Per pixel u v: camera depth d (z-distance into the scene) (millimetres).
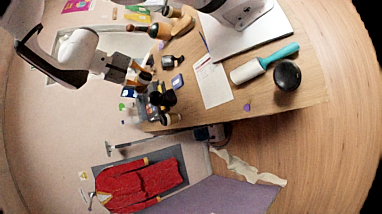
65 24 953
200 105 564
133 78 1458
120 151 1251
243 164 1323
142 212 1126
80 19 1085
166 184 1353
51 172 755
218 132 1435
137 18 1543
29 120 677
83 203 876
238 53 360
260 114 341
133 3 146
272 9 207
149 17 1671
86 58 249
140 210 1167
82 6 1075
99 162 1104
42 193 590
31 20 61
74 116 1032
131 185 1104
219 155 1658
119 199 1006
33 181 555
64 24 943
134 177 1145
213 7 245
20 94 593
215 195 1257
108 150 1013
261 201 870
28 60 109
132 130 1364
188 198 1324
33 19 65
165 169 1378
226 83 429
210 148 1810
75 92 1062
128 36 1710
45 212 507
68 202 772
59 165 837
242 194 1108
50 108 870
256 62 281
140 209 1082
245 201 973
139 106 1027
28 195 420
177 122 749
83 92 1116
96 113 1174
